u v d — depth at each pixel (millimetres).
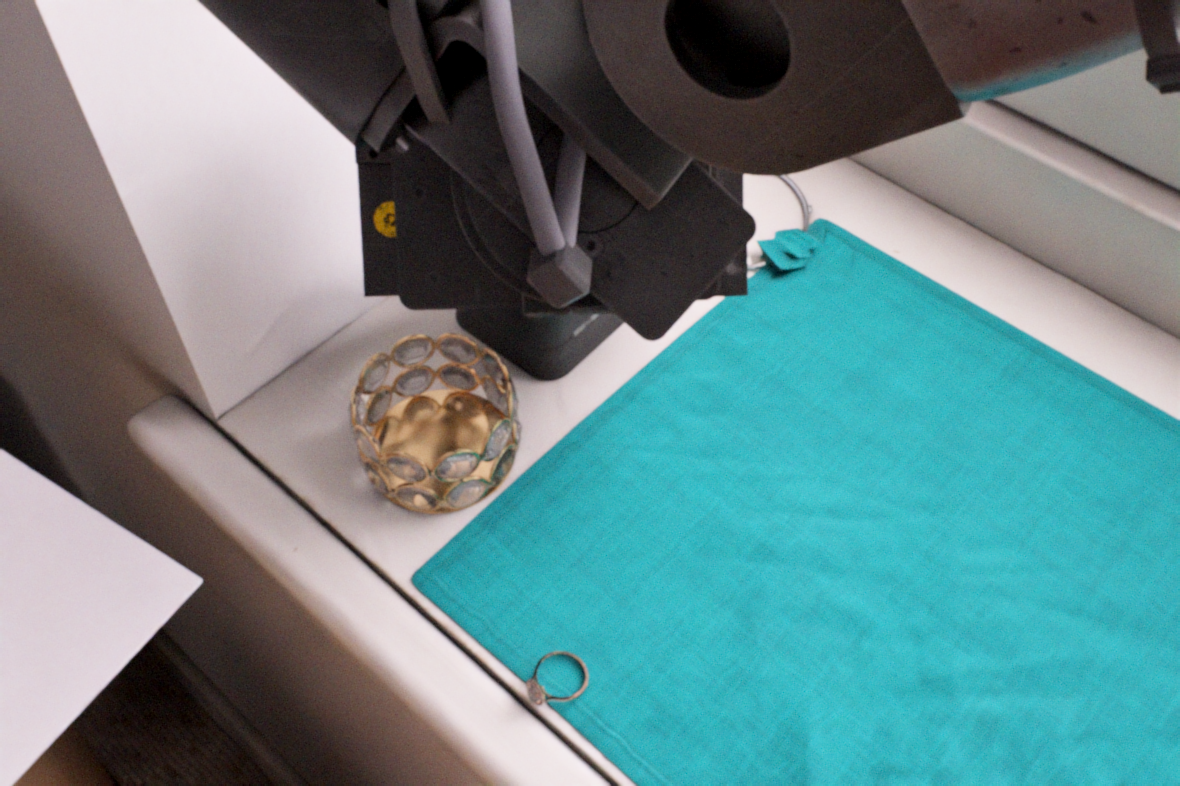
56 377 687
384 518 432
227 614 797
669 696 389
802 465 447
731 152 217
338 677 634
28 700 335
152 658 1344
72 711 333
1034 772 374
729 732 382
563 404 465
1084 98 469
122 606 353
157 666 1338
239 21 260
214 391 451
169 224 388
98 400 632
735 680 393
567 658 397
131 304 444
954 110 186
